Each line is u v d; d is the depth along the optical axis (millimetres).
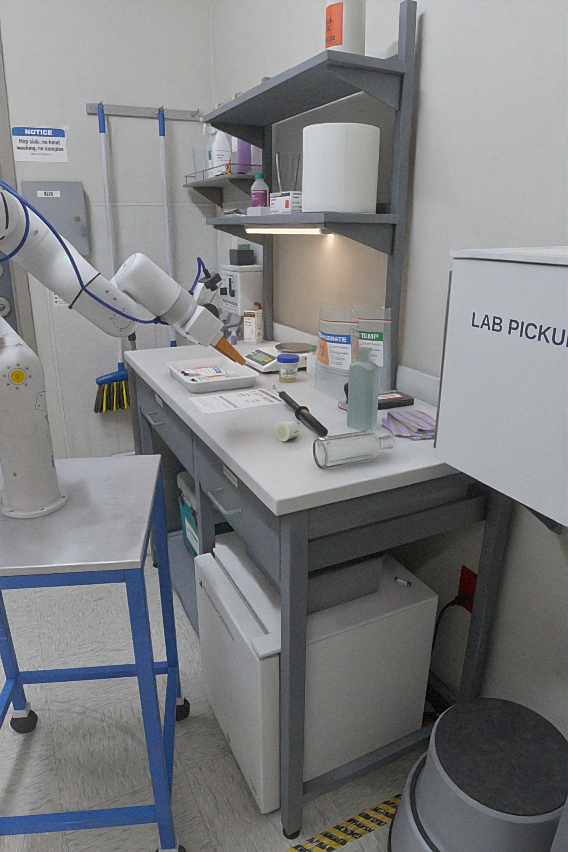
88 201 2391
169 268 2561
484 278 838
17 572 870
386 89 1277
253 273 2240
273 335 2214
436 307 1379
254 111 1704
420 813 1108
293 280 2043
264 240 2088
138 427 2128
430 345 1421
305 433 1212
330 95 1491
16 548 919
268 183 2018
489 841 964
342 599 1281
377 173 1365
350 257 1688
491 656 1374
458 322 902
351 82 1235
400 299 1502
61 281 912
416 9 1238
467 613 1435
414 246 1418
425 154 1330
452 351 924
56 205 2277
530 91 1041
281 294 2149
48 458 1030
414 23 1246
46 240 902
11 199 814
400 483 1030
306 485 967
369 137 1297
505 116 1103
